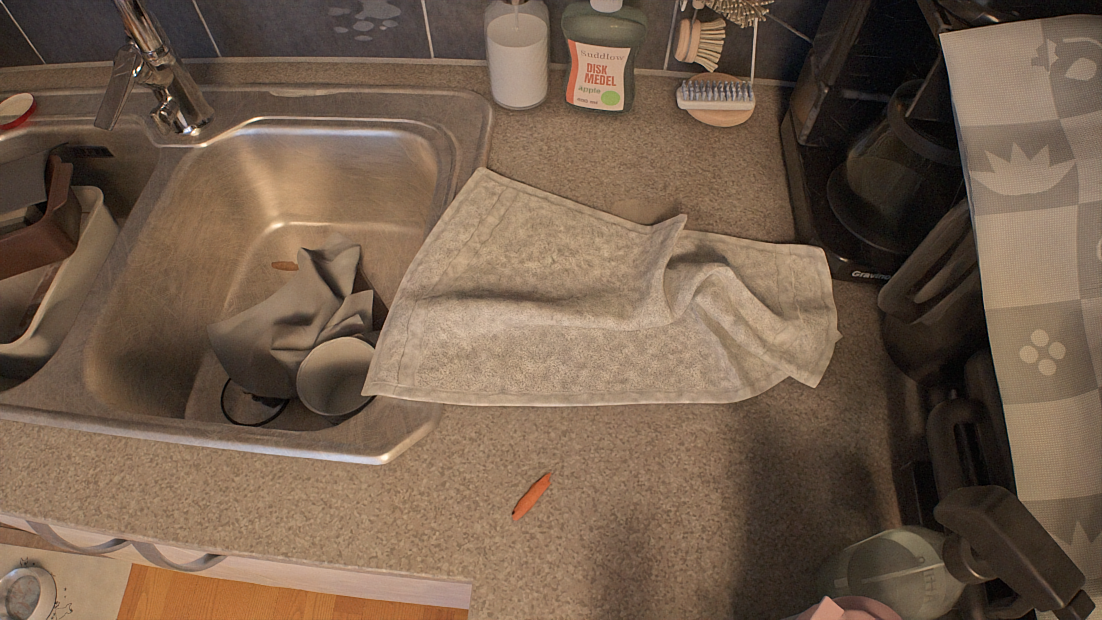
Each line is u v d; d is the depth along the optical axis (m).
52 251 0.628
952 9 0.348
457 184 0.646
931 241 0.399
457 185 0.645
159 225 0.633
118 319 0.578
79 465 0.483
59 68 0.776
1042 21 0.321
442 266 0.581
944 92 0.383
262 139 0.710
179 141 0.680
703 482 0.486
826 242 0.563
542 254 0.597
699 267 0.539
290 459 0.492
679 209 0.635
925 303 0.479
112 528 0.457
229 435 0.495
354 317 0.717
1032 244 0.351
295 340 0.687
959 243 0.438
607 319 0.535
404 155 0.718
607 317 0.536
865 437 0.506
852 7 0.493
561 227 0.615
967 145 0.363
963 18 0.346
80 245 0.675
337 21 0.715
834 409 0.519
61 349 0.538
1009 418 0.359
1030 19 0.331
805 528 0.466
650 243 0.592
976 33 0.338
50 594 1.199
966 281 0.431
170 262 0.655
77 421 0.497
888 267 0.553
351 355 0.683
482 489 0.482
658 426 0.511
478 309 0.533
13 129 0.706
